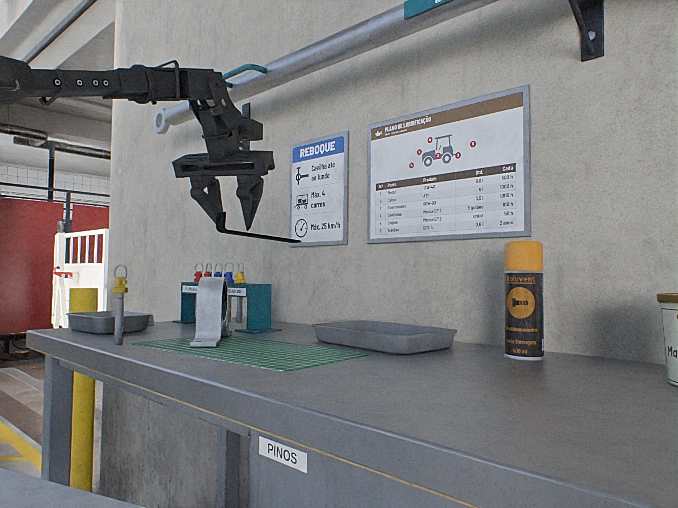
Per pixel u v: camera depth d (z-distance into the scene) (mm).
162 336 1125
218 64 1832
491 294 1067
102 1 3501
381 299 1270
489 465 392
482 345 1033
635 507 323
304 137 1494
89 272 5001
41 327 6007
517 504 375
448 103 1158
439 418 504
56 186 12318
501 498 384
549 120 997
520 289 867
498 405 557
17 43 4138
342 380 679
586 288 938
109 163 11538
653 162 871
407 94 1240
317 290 1431
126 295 2282
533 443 431
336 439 504
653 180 870
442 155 1154
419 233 1189
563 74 982
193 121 1937
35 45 4194
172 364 784
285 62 1311
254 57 1682
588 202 941
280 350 927
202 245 1858
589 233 938
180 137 2001
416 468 438
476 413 523
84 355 963
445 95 1165
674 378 661
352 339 979
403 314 1222
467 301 1105
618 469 375
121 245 2339
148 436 2073
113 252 2397
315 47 1235
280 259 1548
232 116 720
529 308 862
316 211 1434
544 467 378
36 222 5996
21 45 4174
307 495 590
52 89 526
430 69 1196
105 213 6566
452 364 809
